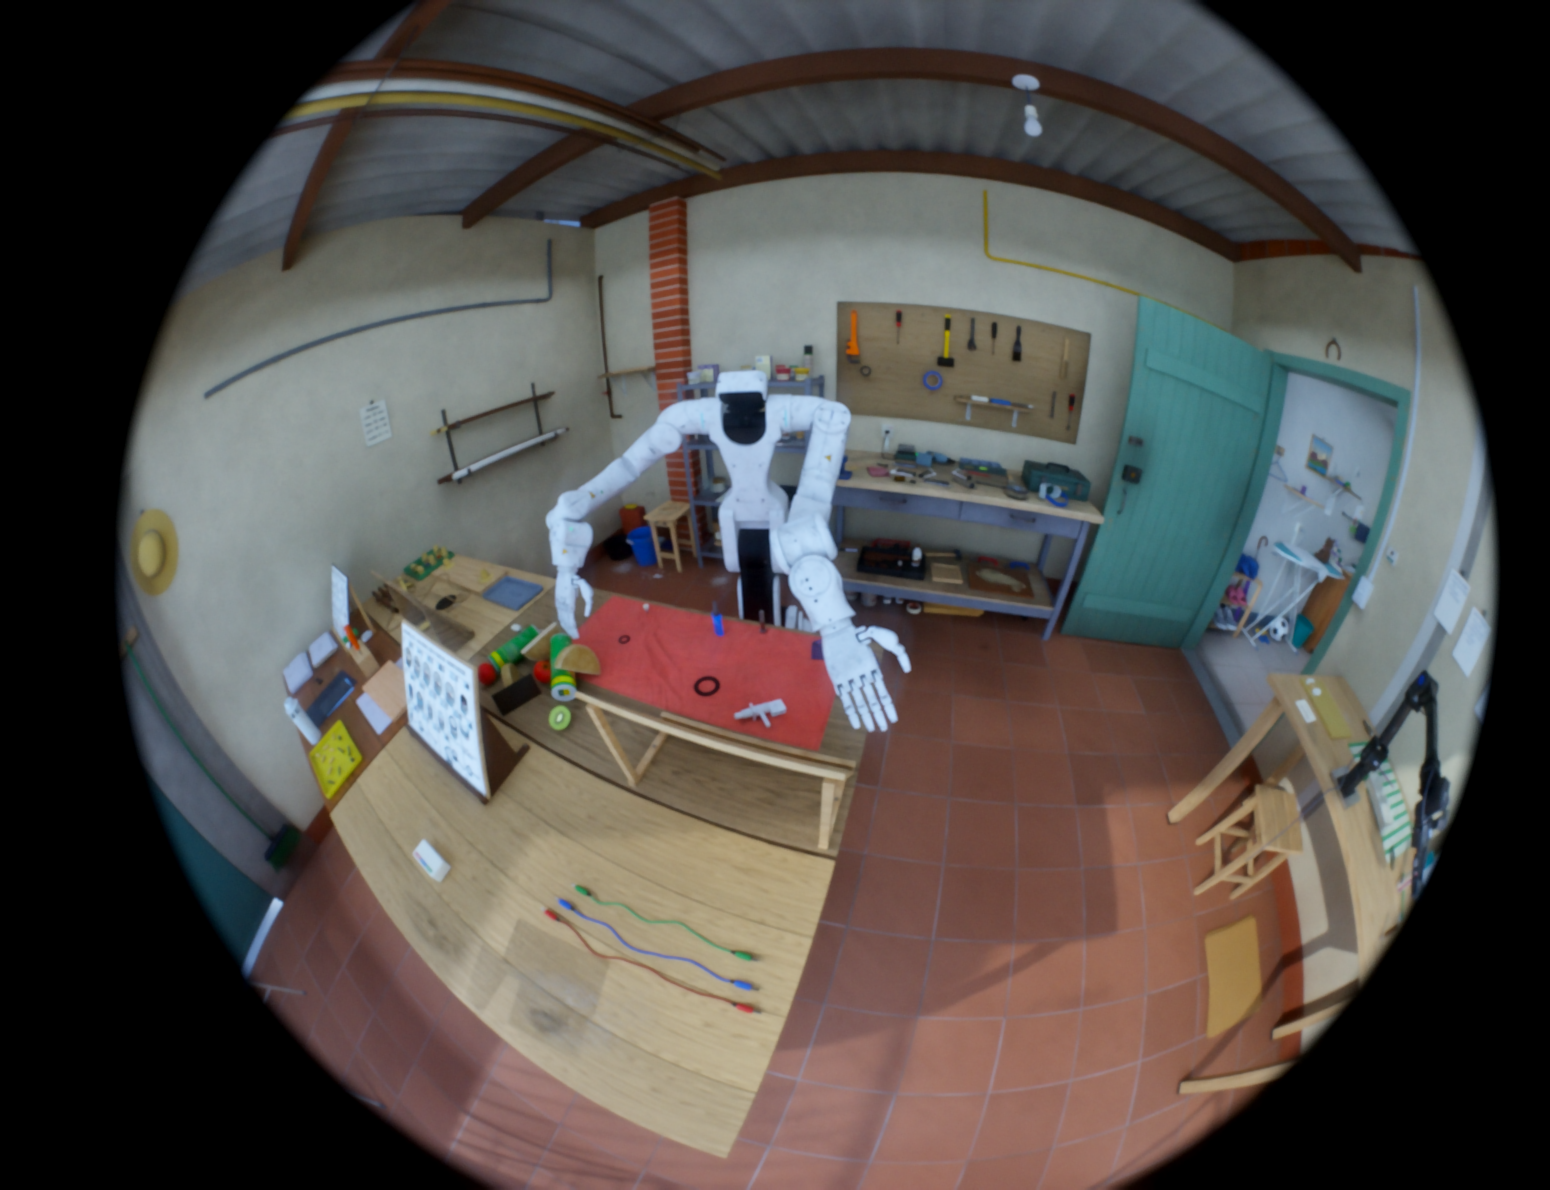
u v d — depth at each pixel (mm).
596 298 2386
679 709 881
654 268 2091
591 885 500
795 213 1825
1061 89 417
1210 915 598
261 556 558
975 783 1460
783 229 1900
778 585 1349
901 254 1834
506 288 1615
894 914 1020
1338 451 1065
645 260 2167
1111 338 1685
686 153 1065
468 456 1757
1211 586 1734
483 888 428
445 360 1412
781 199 1785
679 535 3179
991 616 2450
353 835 371
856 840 1287
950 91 741
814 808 677
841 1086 474
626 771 673
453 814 540
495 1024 202
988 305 1855
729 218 1913
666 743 797
